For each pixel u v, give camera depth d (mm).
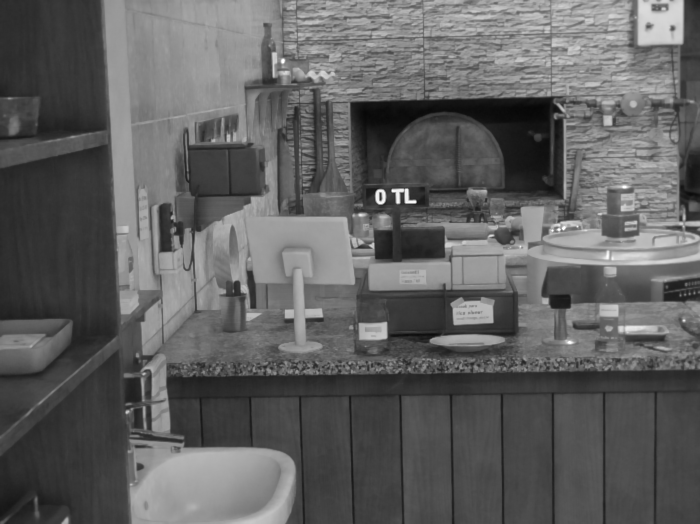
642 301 3954
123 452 1884
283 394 3142
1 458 1896
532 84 6318
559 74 6304
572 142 6347
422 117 6902
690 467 3122
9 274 1857
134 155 3058
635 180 6355
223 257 3993
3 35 1809
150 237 3216
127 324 2407
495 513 3164
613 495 3141
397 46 6329
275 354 3174
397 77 6350
